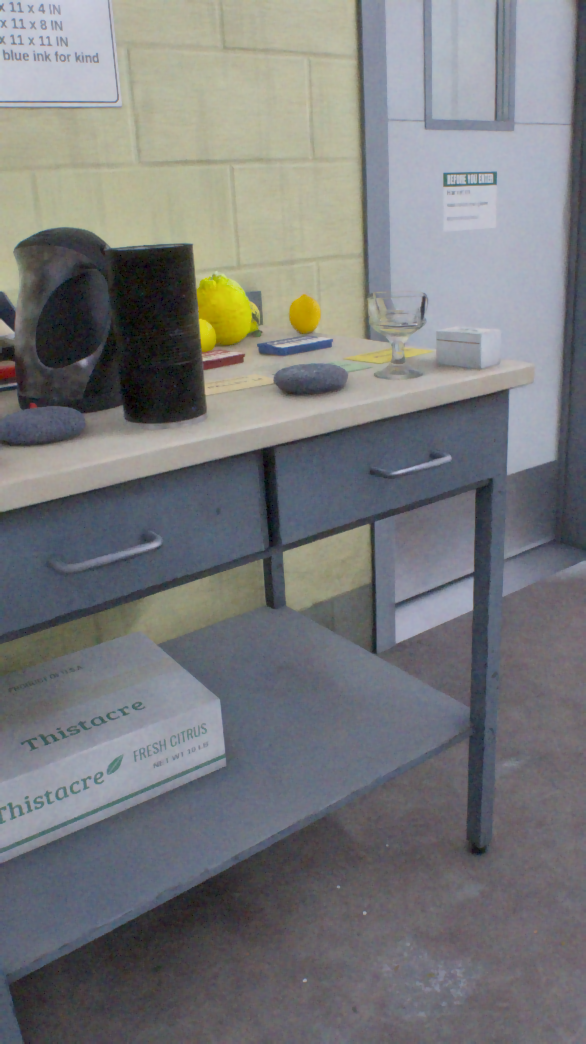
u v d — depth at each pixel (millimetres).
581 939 1368
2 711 1351
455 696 2069
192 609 1897
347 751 1424
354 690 1601
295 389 1113
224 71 1618
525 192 2419
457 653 2262
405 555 2501
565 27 2349
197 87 1594
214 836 1246
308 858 1580
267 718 1529
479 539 1355
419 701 1554
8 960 1048
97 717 1323
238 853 1212
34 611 895
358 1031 1236
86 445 937
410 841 1608
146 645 1535
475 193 2304
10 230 1461
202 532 996
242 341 1587
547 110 2389
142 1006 1294
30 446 946
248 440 980
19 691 1406
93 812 1277
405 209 2175
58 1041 1241
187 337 969
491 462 1271
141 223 1599
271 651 1757
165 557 975
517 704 2021
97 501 906
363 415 1074
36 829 1228
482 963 1337
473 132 2245
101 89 1487
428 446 1183
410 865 1549
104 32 1464
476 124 2239
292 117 1731
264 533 1073
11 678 1447
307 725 1502
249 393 1147
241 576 1955
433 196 2219
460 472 1236
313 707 1554
